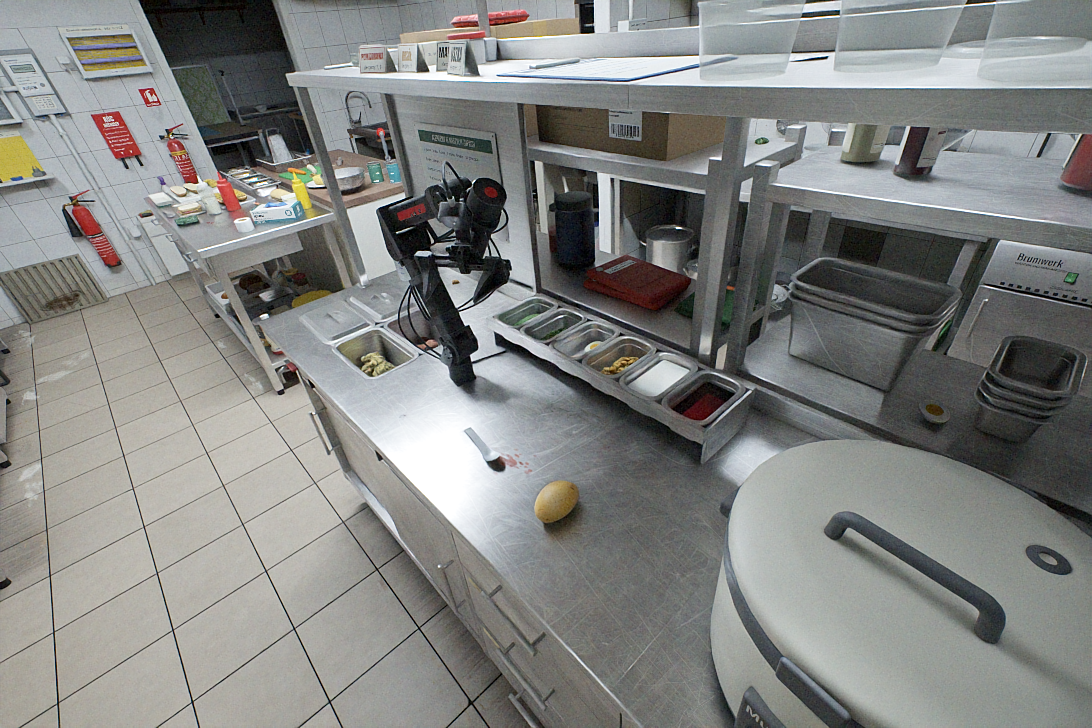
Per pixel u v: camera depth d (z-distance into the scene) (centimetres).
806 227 290.6
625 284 139.0
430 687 152.5
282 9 425.5
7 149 354.7
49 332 375.8
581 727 99.9
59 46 354.1
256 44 700.9
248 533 206.5
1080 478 80.5
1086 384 175.8
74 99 367.6
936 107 42.8
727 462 96.9
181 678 161.8
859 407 97.7
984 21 59.4
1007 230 68.1
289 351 145.8
